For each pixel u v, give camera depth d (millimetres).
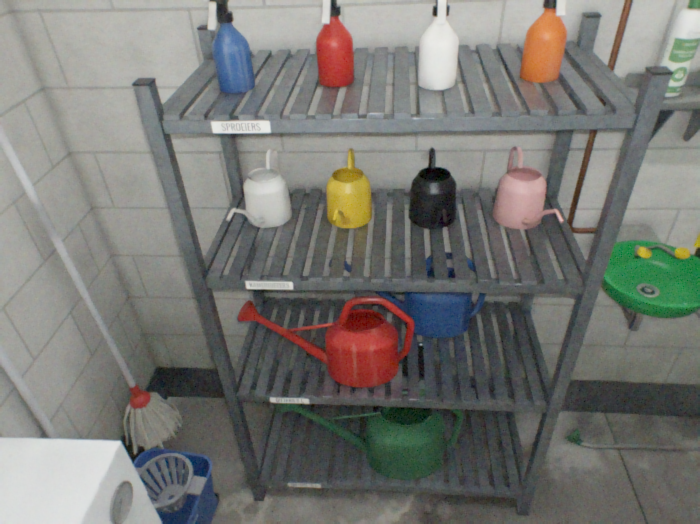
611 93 1045
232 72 1116
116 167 1672
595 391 2140
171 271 1922
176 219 1214
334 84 1144
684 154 1505
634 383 2093
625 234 1619
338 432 1839
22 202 1446
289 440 2013
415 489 1857
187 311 2043
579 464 2039
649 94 964
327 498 1971
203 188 1694
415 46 1367
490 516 1894
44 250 1536
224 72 1118
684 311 1382
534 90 1079
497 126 1025
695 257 1513
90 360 1773
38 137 1508
